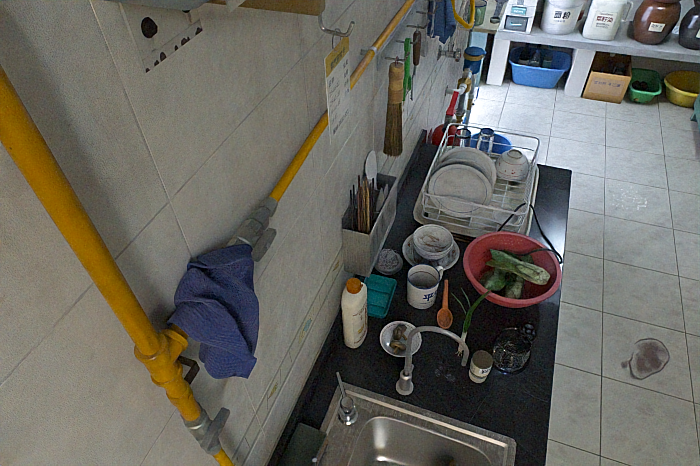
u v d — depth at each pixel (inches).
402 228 59.68
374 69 41.69
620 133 121.59
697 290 87.49
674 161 113.18
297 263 35.02
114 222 16.96
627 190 106.75
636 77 135.80
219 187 22.83
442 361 46.93
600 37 122.22
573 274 91.00
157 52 16.80
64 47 13.57
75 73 14.10
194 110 19.72
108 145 15.89
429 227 55.77
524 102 133.11
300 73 28.18
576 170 112.12
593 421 71.73
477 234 58.46
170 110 18.35
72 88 14.12
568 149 117.75
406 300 52.11
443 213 61.20
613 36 121.54
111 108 15.65
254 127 24.61
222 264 20.74
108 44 14.96
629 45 120.55
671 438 69.66
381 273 54.83
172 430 23.96
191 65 18.89
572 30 126.16
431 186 57.96
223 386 28.23
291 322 36.74
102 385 18.34
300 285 36.72
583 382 76.03
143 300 19.47
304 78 28.92
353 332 45.98
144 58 16.30
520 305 48.23
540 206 61.57
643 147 117.28
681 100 127.39
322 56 30.61
